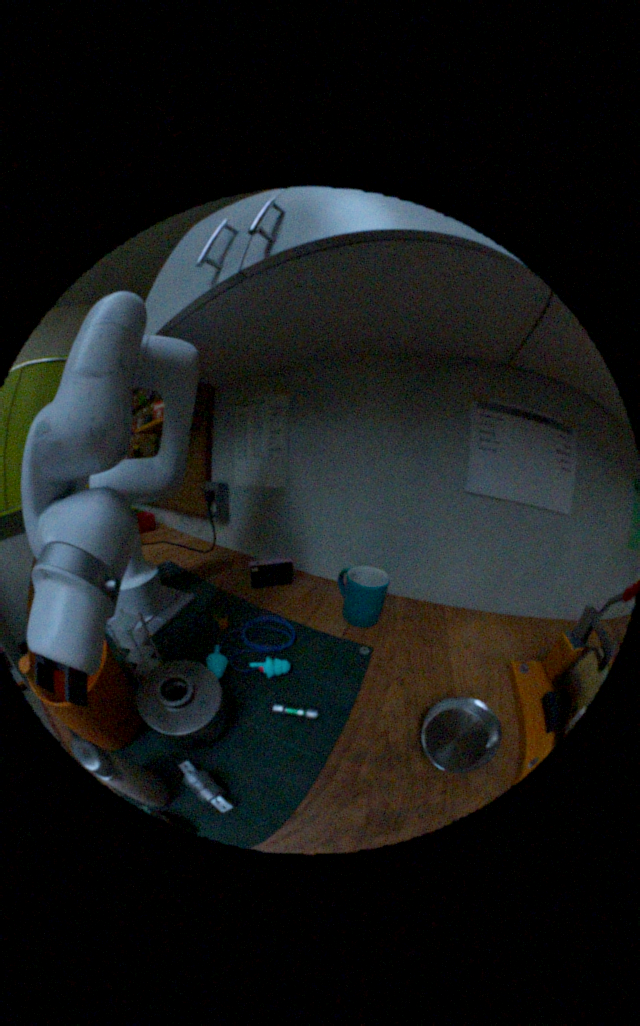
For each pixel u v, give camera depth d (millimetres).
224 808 56
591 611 104
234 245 129
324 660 281
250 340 329
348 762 129
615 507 141
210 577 500
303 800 84
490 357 247
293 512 549
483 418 305
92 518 109
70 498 111
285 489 546
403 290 163
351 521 484
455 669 238
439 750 116
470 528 365
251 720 176
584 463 195
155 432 712
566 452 219
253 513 612
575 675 71
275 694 218
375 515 455
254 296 199
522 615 322
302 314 251
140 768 58
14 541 481
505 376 256
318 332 306
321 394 448
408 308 199
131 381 130
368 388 399
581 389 138
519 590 323
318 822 56
